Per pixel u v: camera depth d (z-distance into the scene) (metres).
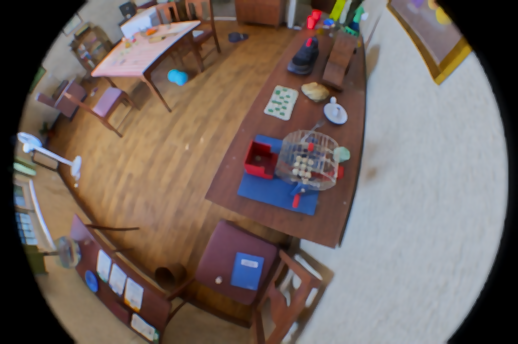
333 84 0.623
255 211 0.515
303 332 0.386
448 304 0.073
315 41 0.631
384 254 0.272
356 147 0.576
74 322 0.224
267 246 0.909
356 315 0.243
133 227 1.271
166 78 1.885
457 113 0.141
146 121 1.683
